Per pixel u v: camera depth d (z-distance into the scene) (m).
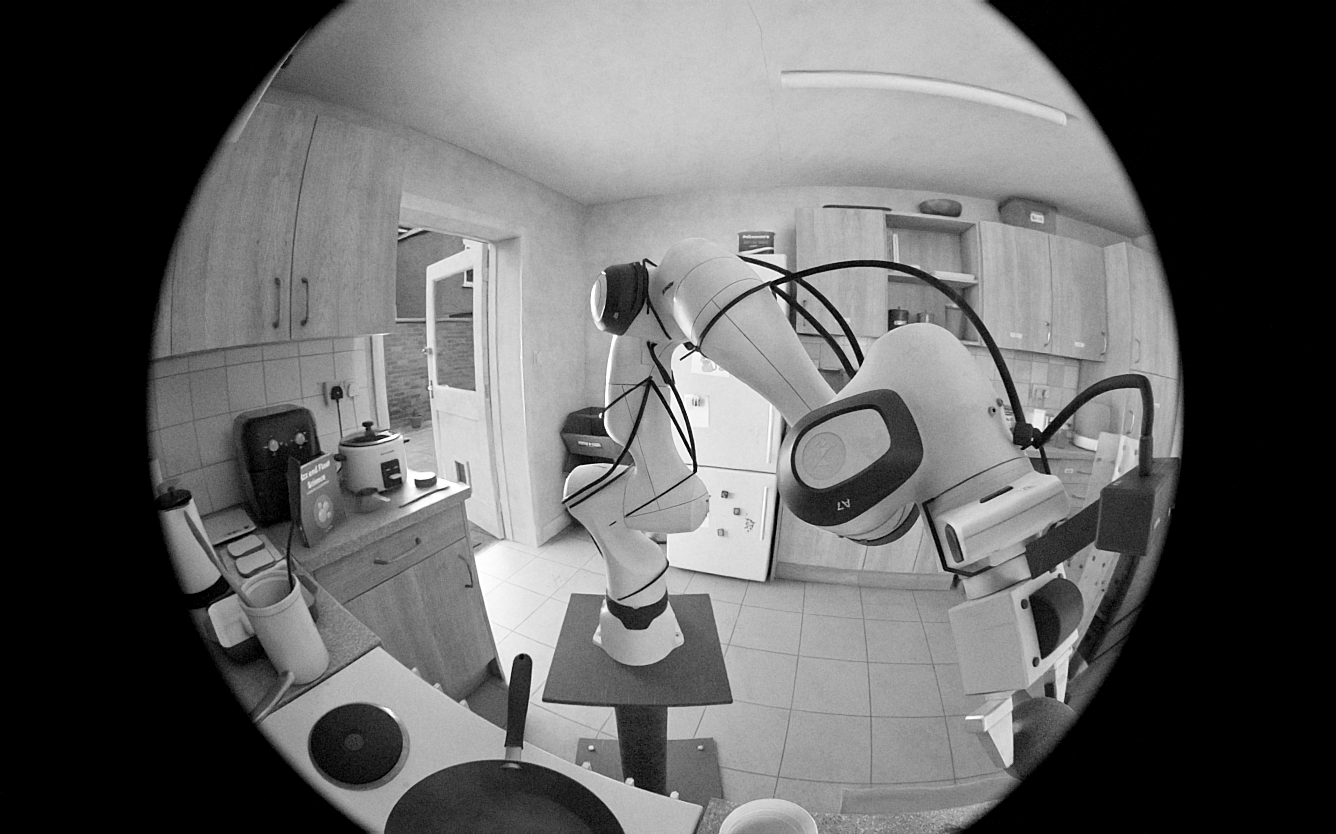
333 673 0.380
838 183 2.109
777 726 1.151
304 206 0.749
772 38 0.897
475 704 1.188
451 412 2.700
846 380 2.052
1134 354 1.142
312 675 0.344
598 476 0.653
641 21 0.848
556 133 1.600
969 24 0.540
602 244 2.774
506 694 1.273
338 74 0.735
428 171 1.450
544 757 0.343
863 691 1.255
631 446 0.620
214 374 0.712
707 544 2.167
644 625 0.663
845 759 0.943
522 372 2.303
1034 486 0.138
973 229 1.698
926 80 0.901
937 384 0.223
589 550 2.511
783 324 0.403
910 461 0.218
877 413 0.237
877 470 0.225
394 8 0.548
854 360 2.314
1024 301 1.601
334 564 0.745
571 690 0.592
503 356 2.331
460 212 1.678
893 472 0.222
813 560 2.031
